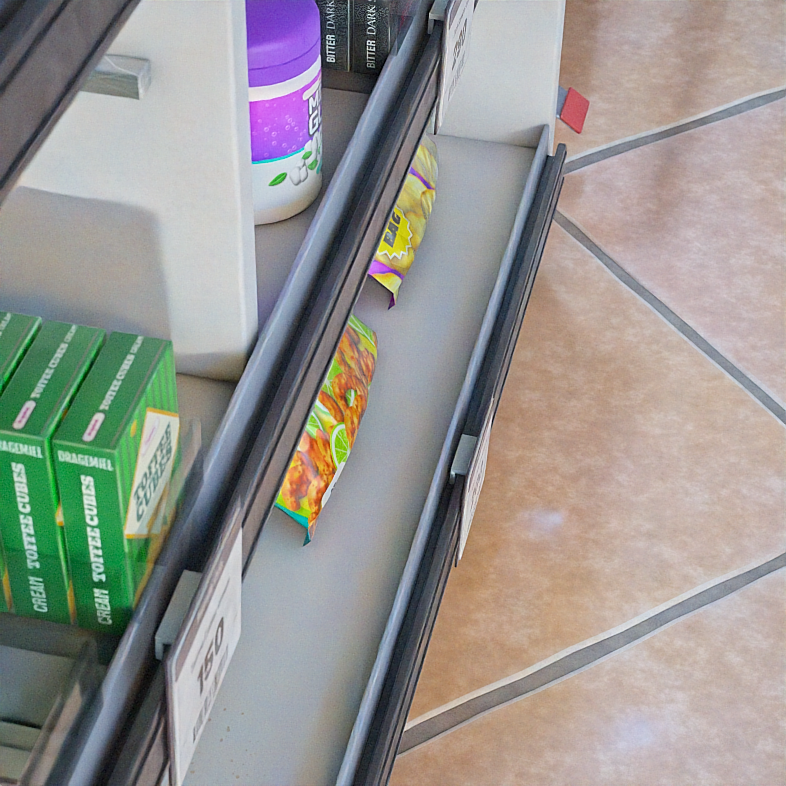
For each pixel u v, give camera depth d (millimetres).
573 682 1151
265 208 813
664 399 1353
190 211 687
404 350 1187
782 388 1364
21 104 460
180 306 719
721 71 1697
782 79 1689
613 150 1600
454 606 1197
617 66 1700
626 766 1103
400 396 1153
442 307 1221
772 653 1172
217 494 690
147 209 691
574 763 1104
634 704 1139
